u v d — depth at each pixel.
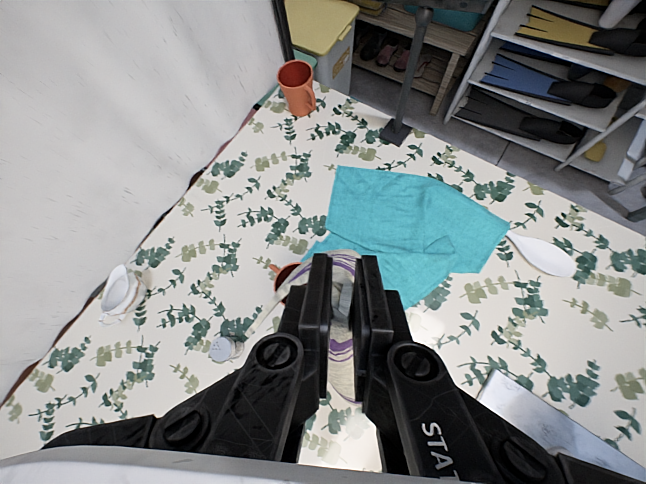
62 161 0.455
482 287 0.555
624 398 0.476
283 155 0.700
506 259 0.565
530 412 0.474
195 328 0.599
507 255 0.567
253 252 0.634
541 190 0.598
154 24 0.451
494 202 0.602
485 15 1.255
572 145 1.375
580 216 0.572
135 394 0.574
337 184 0.658
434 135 1.583
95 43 0.404
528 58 1.292
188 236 0.666
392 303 0.084
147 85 0.495
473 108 1.492
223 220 0.667
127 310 0.584
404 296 0.557
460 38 1.234
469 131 1.564
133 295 0.579
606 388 0.483
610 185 1.385
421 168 0.646
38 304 0.552
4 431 0.583
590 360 0.498
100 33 0.403
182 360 0.583
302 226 0.639
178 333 0.600
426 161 0.649
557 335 0.515
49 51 0.376
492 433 0.050
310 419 0.523
